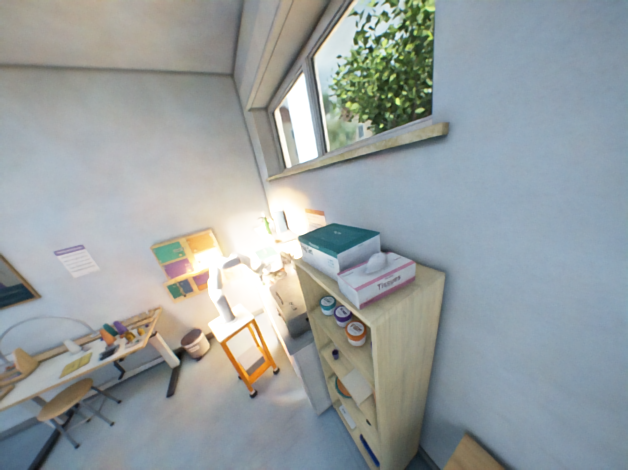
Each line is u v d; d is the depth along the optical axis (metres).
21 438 1.575
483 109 0.371
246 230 2.340
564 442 0.435
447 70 0.398
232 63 1.670
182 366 2.074
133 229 1.748
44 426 1.649
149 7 1.025
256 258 2.133
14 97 1.202
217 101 1.835
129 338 1.559
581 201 0.302
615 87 0.241
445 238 0.544
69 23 1.003
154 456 1.324
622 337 0.308
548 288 0.377
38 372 1.386
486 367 0.559
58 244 1.501
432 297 0.559
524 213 0.372
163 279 1.989
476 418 0.656
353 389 0.889
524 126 0.330
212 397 1.687
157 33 1.201
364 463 1.124
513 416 0.531
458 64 0.379
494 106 0.355
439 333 0.683
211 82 1.768
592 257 0.311
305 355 1.150
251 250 2.440
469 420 0.688
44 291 1.521
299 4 0.750
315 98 1.099
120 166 1.588
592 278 0.318
